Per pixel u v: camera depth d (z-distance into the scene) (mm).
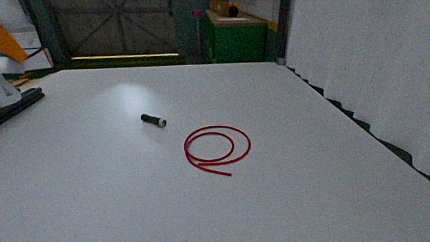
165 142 620
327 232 382
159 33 4880
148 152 581
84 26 4626
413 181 485
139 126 696
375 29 643
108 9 4481
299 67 1123
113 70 1216
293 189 468
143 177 501
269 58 1868
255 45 1937
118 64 4452
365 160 547
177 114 765
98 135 652
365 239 371
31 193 463
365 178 493
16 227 397
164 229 389
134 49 4962
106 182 488
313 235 377
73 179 496
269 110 787
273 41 1739
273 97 885
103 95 913
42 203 440
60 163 544
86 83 1039
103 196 454
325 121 717
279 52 1296
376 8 627
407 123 559
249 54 1972
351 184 478
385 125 604
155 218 409
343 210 421
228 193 460
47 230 390
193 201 442
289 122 713
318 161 545
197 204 436
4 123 716
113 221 403
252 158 558
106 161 550
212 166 533
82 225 397
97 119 737
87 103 846
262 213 417
